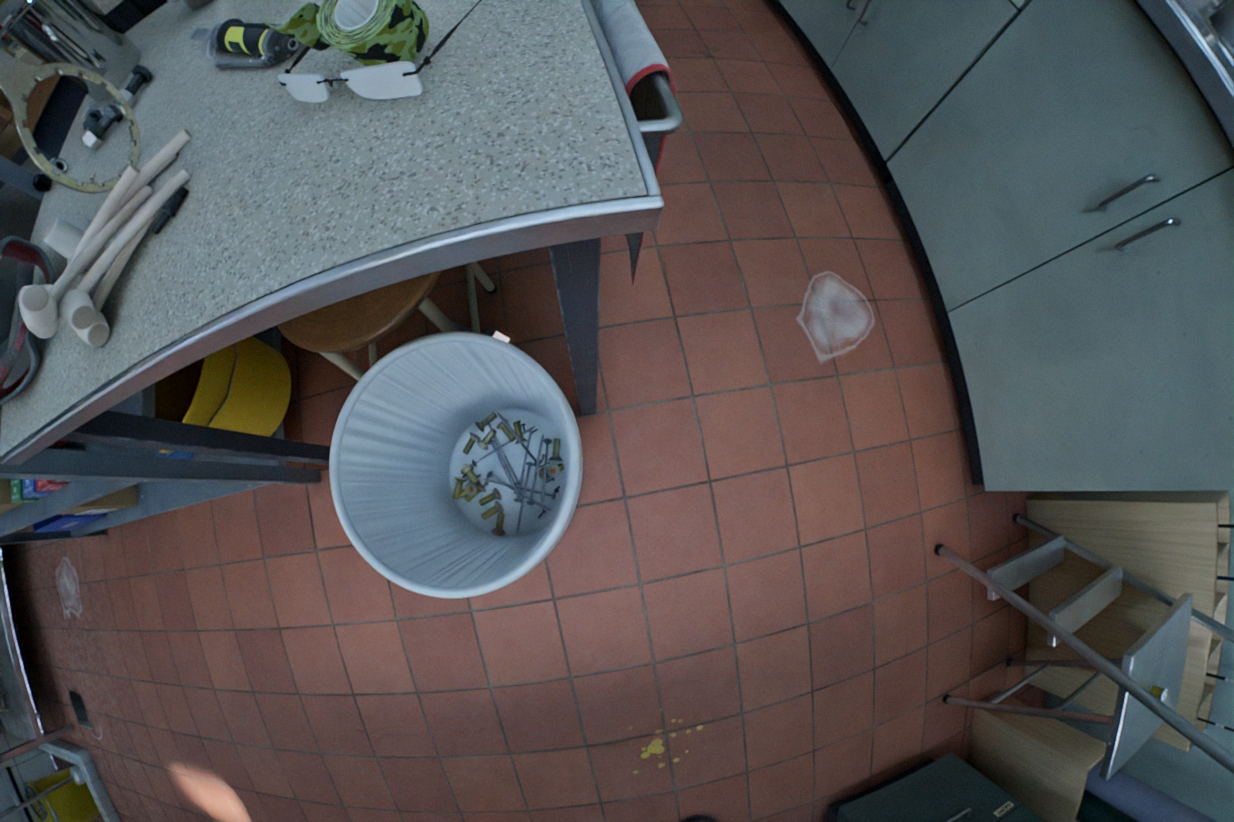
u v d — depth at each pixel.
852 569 0.910
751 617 0.905
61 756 0.794
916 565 0.911
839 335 0.930
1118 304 0.368
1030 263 0.539
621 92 0.182
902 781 0.796
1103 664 0.390
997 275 0.638
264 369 0.672
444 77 0.183
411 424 0.663
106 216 0.143
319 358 0.922
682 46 0.965
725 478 0.917
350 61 0.184
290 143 0.181
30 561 0.888
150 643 0.888
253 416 0.669
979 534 0.914
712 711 0.897
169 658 0.888
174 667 0.887
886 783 0.873
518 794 0.886
